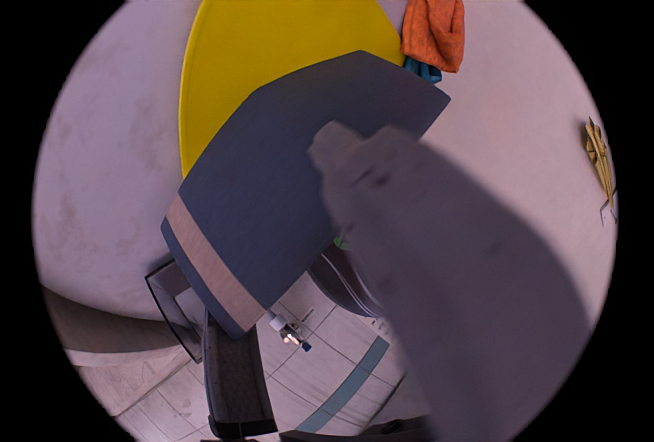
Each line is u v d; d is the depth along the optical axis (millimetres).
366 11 66
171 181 76
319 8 51
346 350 367
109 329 50
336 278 202
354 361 353
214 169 74
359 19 71
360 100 73
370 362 358
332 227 61
